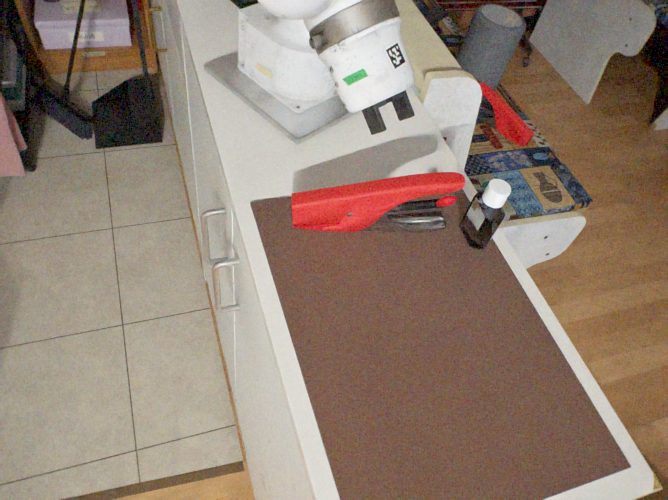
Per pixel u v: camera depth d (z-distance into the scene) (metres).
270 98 0.712
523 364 0.527
